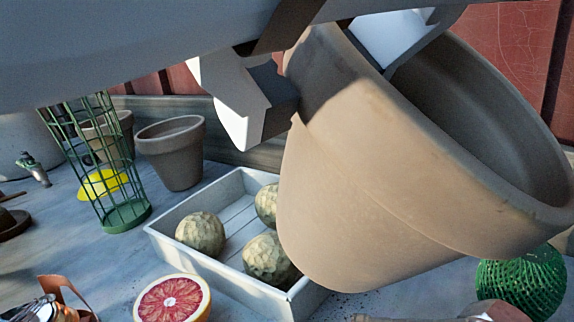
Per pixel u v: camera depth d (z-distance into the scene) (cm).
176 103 53.9
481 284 27.7
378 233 10.1
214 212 43.2
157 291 27.7
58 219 45.3
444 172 6.9
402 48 8.3
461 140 15.8
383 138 6.9
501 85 14.2
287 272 30.5
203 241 32.9
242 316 30.5
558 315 29.9
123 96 62.4
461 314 24.0
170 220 37.2
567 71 29.3
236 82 5.5
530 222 7.7
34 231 42.7
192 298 27.6
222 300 32.0
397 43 8.3
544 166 13.1
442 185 7.2
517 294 24.9
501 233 8.1
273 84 7.4
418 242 9.9
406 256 11.0
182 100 52.7
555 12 25.4
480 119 15.2
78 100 72.5
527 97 31.4
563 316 29.8
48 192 53.4
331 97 7.2
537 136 13.7
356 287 14.4
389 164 7.2
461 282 33.7
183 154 45.7
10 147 55.5
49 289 26.0
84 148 72.9
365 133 7.1
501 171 14.6
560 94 31.0
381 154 7.2
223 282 30.9
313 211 11.1
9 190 54.7
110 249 38.7
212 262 29.5
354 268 12.5
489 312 21.9
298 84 7.9
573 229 34.4
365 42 8.7
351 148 7.5
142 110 60.4
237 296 31.1
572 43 27.6
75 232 42.1
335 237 11.3
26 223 43.1
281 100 7.4
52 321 22.4
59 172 61.1
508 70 30.8
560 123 32.8
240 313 30.7
